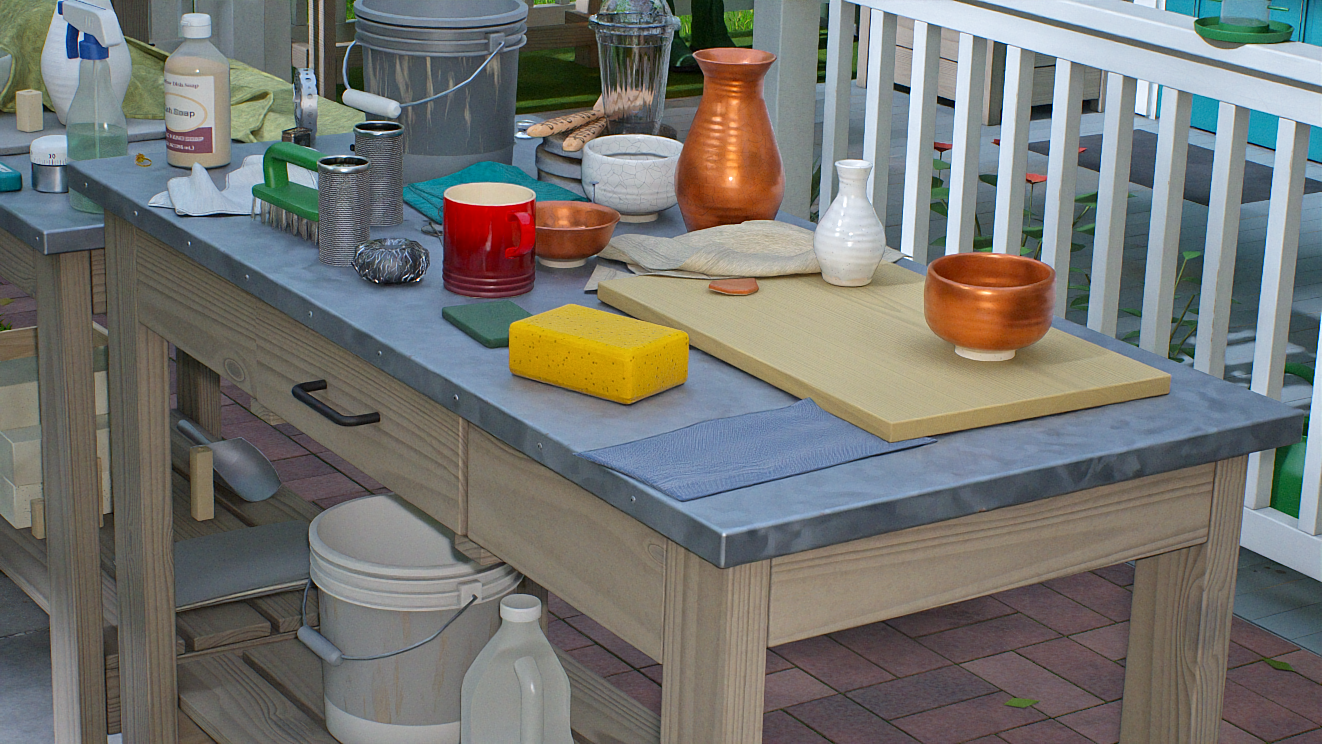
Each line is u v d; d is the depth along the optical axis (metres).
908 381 2.229
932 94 4.596
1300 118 3.854
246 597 3.472
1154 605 2.348
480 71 2.853
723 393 2.247
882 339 2.344
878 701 3.706
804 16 4.881
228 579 3.503
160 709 3.091
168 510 3.025
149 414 2.979
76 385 3.171
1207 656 2.316
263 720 3.044
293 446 4.640
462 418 2.315
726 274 2.512
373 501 3.080
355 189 2.570
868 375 2.241
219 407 4.161
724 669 2.018
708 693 2.042
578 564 2.186
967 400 2.186
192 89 2.919
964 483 2.058
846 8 4.752
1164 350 4.201
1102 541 2.205
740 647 2.017
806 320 2.392
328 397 2.536
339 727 2.989
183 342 2.835
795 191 4.981
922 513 2.041
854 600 2.070
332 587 2.931
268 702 3.090
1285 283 3.949
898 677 3.791
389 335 2.377
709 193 2.619
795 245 2.582
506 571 2.949
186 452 4.017
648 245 2.626
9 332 4.443
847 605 2.067
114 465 3.061
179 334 2.841
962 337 2.265
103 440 3.724
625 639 2.139
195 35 2.921
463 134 2.901
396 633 2.907
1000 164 4.435
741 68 2.593
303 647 3.243
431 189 2.860
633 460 2.069
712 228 2.620
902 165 6.851
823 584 2.047
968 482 2.060
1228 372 5.232
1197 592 2.299
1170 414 2.230
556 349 2.233
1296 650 3.928
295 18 7.620
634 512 2.038
